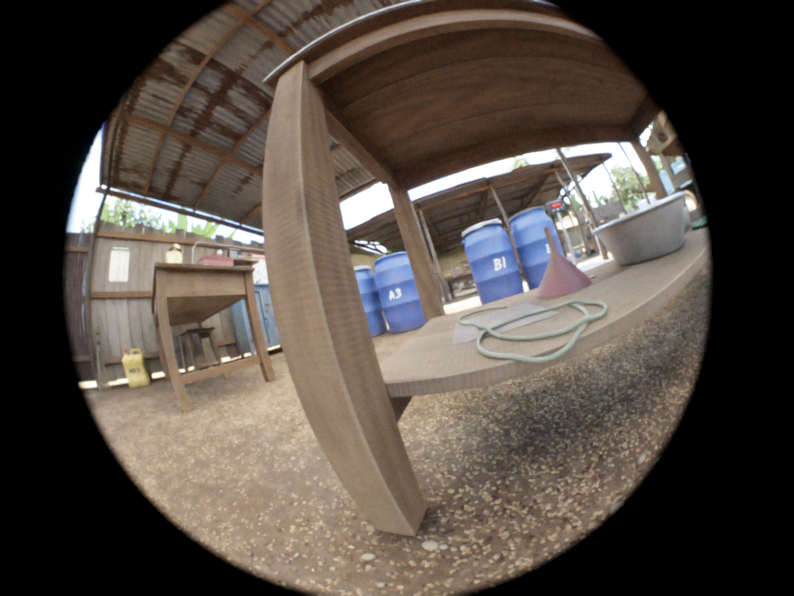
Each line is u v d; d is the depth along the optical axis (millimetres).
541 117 388
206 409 554
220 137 1281
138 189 974
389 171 599
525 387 395
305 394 145
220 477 179
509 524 74
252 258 2866
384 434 149
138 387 607
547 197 7087
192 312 1087
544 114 370
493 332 223
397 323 1998
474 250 1784
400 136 493
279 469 265
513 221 1716
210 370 716
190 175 1478
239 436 385
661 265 97
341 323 151
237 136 1410
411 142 528
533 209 1500
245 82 841
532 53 152
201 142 1133
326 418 137
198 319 1457
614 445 78
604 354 304
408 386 178
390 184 611
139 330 939
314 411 142
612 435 98
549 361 129
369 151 452
